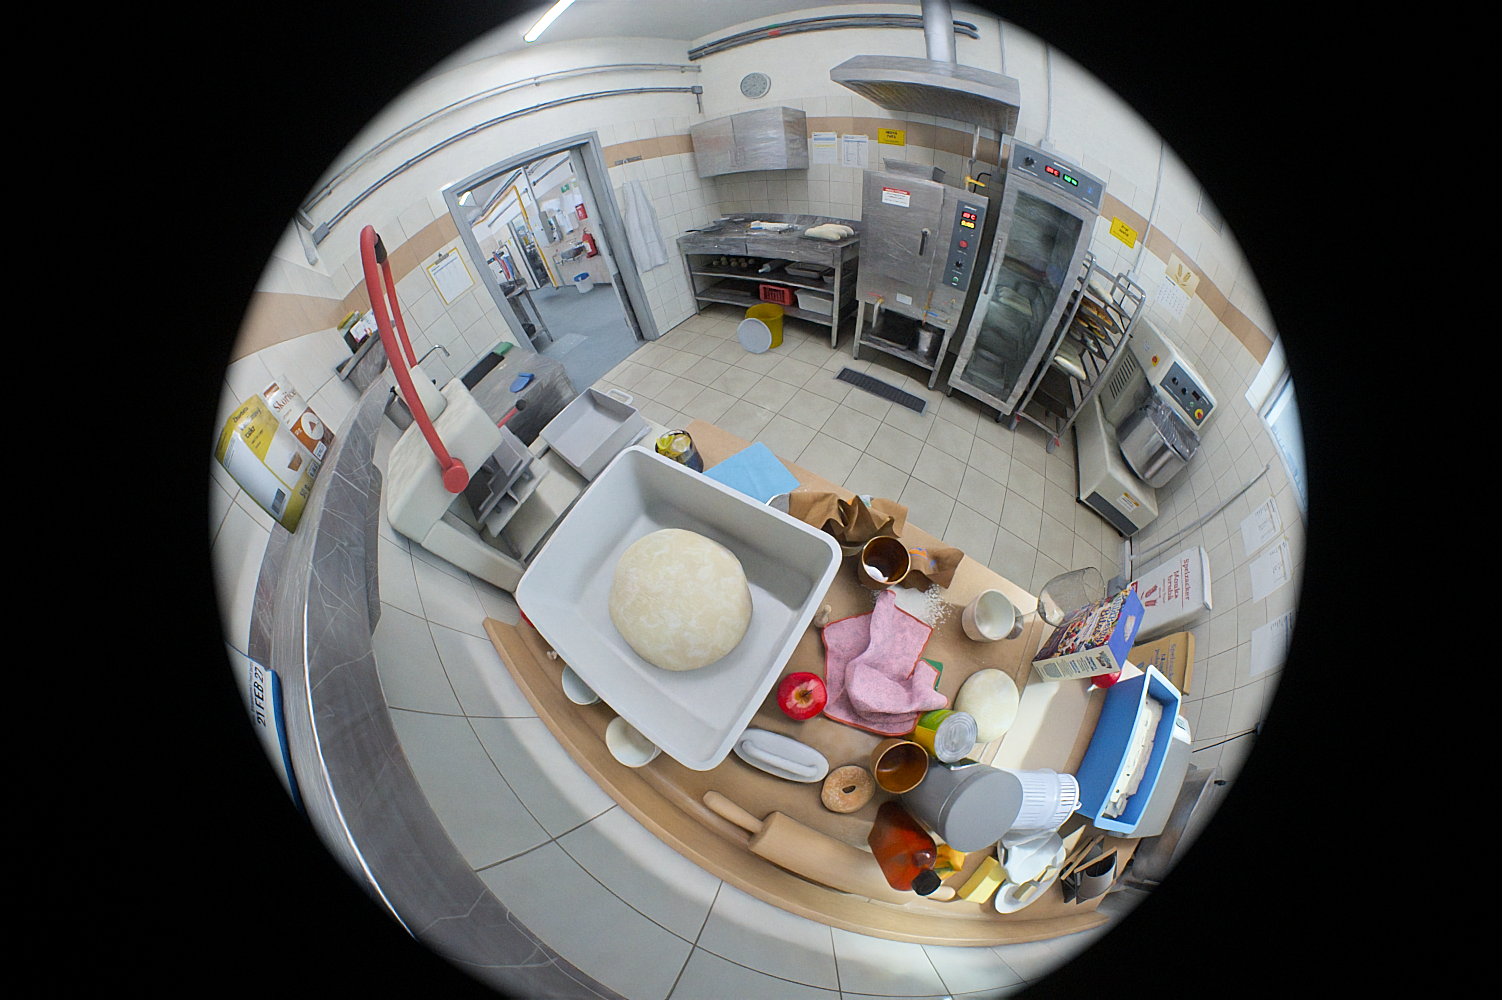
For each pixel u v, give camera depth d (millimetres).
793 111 975
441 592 408
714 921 146
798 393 2049
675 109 1058
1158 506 946
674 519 630
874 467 1694
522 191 2630
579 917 77
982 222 868
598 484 512
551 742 345
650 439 897
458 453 425
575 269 4094
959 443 1731
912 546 556
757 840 279
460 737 198
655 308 2437
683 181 1714
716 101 1084
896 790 289
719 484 483
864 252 1442
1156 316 599
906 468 1672
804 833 289
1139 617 227
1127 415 946
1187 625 435
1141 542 1067
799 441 1832
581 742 369
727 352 2391
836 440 1813
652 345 2615
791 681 409
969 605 442
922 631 472
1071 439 1677
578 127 764
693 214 2046
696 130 1243
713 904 180
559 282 4682
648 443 889
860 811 333
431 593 372
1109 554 1202
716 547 518
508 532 787
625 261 1908
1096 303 928
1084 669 277
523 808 181
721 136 1260
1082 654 281
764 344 2255
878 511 475
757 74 749
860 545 561
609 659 452
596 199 1413
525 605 407
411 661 215
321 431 85
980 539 1411
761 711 442
